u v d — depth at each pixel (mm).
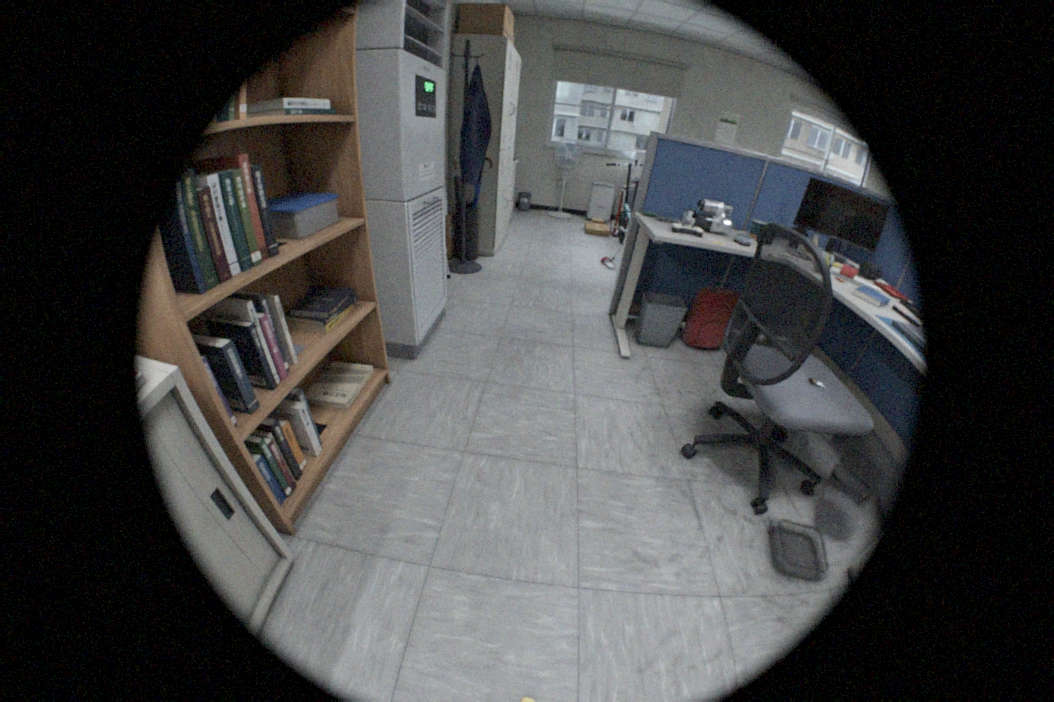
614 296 2413
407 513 1108
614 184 5145
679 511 1212
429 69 1333
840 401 1100
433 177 1634
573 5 3459
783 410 1035
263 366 852
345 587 887
